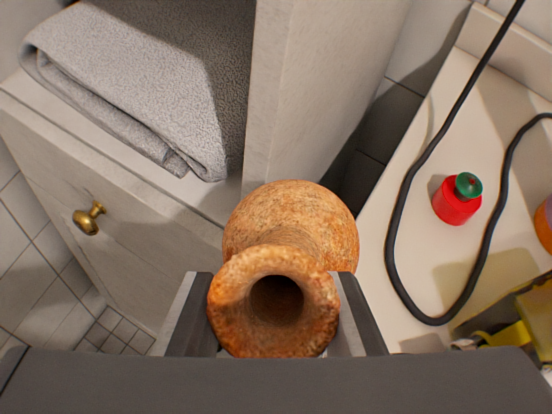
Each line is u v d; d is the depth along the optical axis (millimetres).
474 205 321
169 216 382
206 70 387
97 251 683
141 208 400
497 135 388
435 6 438
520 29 393
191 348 95
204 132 365
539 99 424
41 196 604
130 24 408
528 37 388
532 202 355
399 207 330
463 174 317
